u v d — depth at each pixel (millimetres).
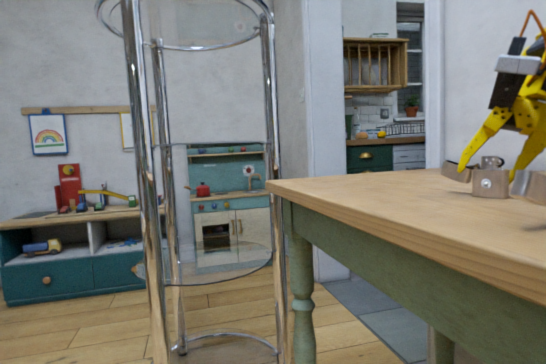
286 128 2523
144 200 856
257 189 2647
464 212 328
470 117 893
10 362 1419
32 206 2352
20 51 2256
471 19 867
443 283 314
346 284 2038
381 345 1392
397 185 584
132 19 813
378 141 2243
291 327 1575
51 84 2315
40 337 1612
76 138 2380
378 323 1567
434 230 270
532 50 386
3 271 1955
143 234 869
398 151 2311
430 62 994
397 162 2316
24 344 1556
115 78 2404
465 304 290
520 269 197
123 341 1535
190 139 2561
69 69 2332
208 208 2300
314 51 1947
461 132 926
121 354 1432
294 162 2396
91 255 2079
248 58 2610
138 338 1553
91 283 2072
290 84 2350
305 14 1943
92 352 1460
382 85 2641
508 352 253
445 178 656
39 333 1651
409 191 499
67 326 1706
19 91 2275
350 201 436
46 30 2281
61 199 2277
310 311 805
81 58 2344
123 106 2418
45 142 2313
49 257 2063
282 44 2461
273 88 1116
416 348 1358
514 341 247
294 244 788
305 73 1996
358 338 1452
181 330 1371
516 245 217
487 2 819
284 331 1200
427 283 336
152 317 889
